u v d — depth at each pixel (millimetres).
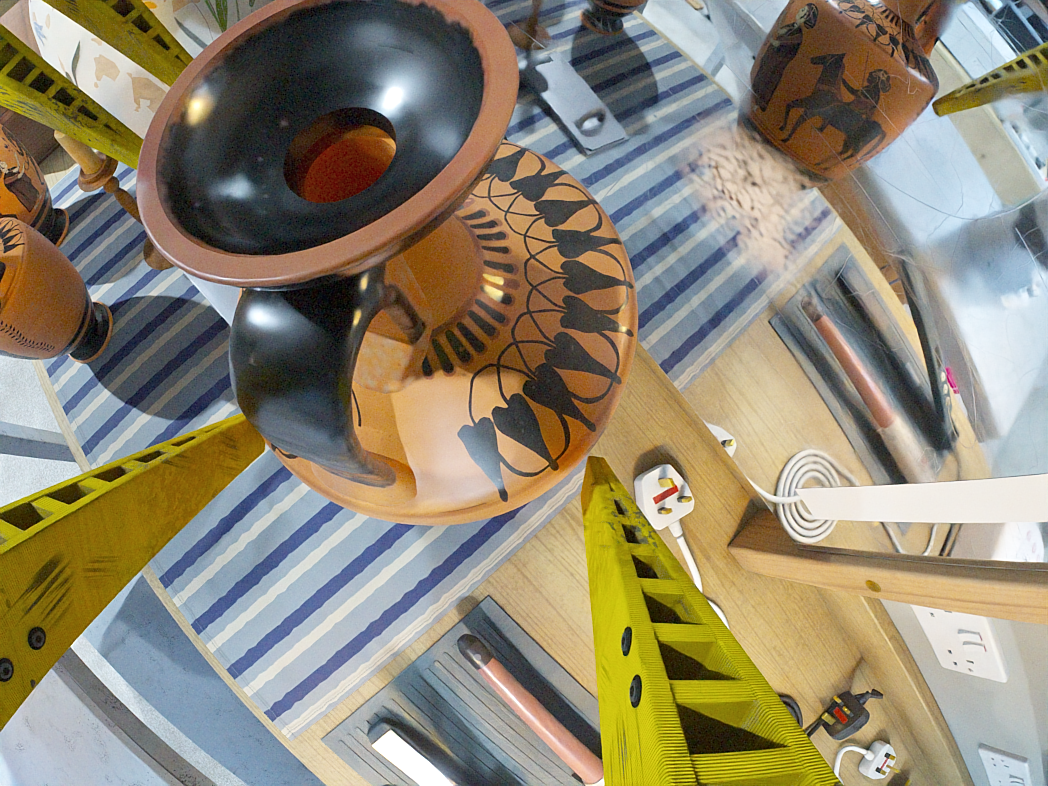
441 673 378
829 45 114
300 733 345
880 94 112
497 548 407
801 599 453
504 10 210
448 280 82
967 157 101
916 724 425
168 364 378
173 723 711
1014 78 71
